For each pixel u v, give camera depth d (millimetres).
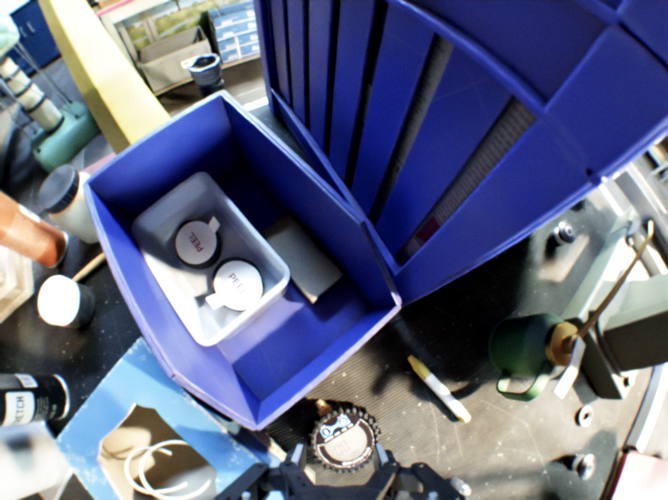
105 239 188
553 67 66
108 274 309
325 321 305
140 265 231
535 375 229
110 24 781
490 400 280
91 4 789
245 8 1152
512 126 101
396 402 278
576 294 327
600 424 260
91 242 317
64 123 1200
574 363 184
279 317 303
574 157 70
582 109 59
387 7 128
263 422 206
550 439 257
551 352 210
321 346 294
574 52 56
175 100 1501
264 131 235
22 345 252
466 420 260
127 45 1098
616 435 249
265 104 434
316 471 245
